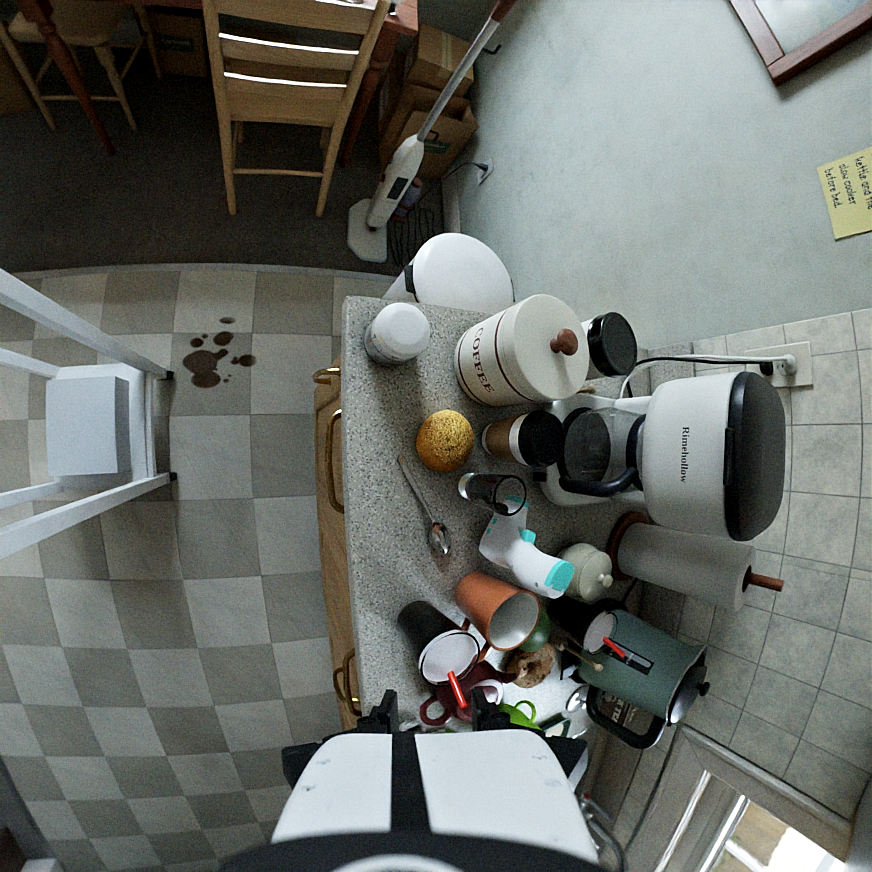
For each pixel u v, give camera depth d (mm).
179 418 1050
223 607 1085
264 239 1157
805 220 297
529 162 902
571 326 351
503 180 1040
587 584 433
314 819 60
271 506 1174
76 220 843
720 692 408
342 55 536
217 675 1051
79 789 719
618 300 689
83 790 726
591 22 536
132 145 903
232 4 344
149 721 910
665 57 412
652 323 613
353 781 80
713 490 242
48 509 831
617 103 561
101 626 883
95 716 816
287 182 1182
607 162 640
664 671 367
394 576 400
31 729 682
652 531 509
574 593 449
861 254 237
